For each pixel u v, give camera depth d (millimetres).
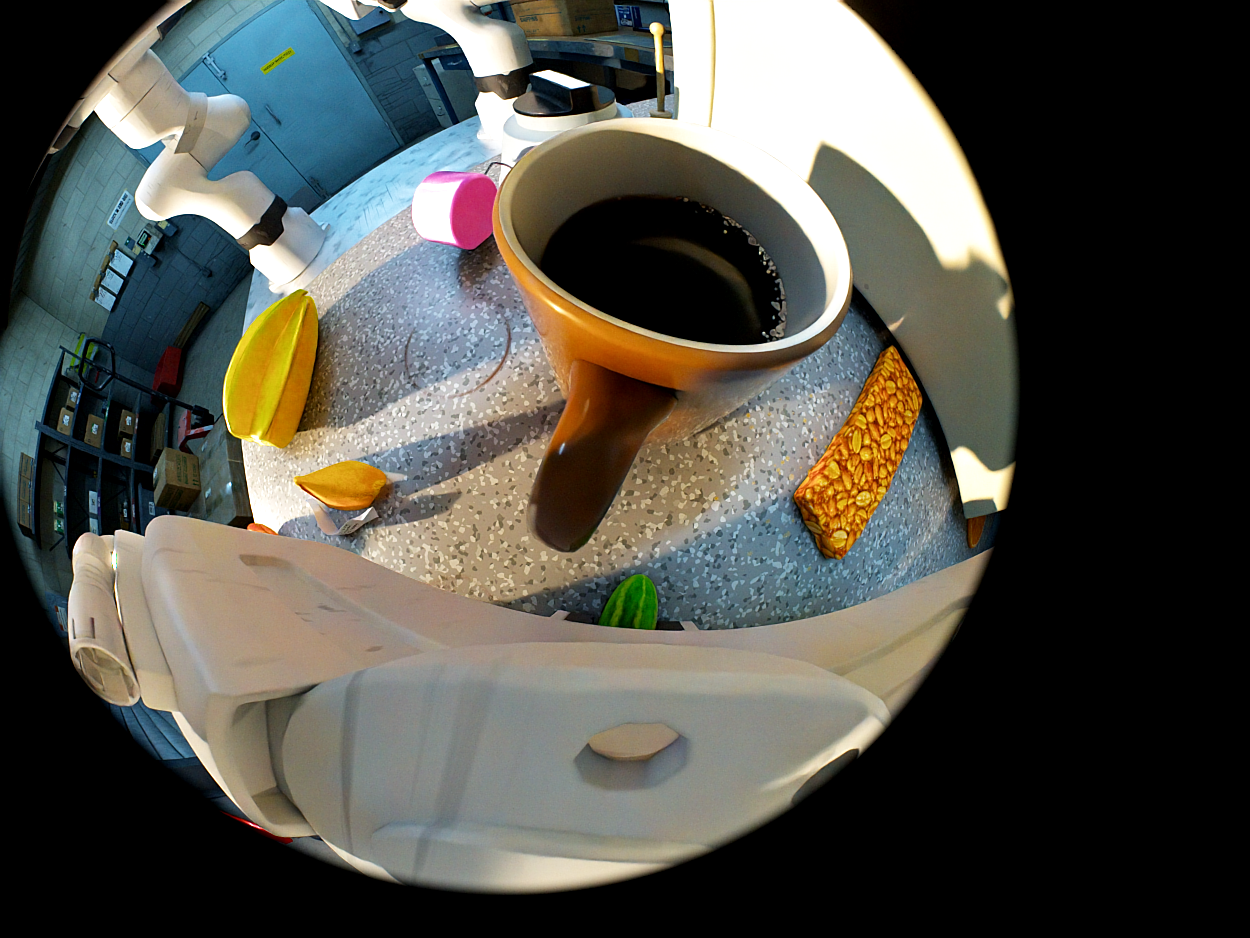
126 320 1599
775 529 91
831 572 71
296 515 157
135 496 1321
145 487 1576
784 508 92
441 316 175
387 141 2224
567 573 112
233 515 883
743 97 83
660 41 106
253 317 511
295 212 449
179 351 2297
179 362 2313
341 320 202
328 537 146
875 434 73
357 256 226
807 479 88
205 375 2029
